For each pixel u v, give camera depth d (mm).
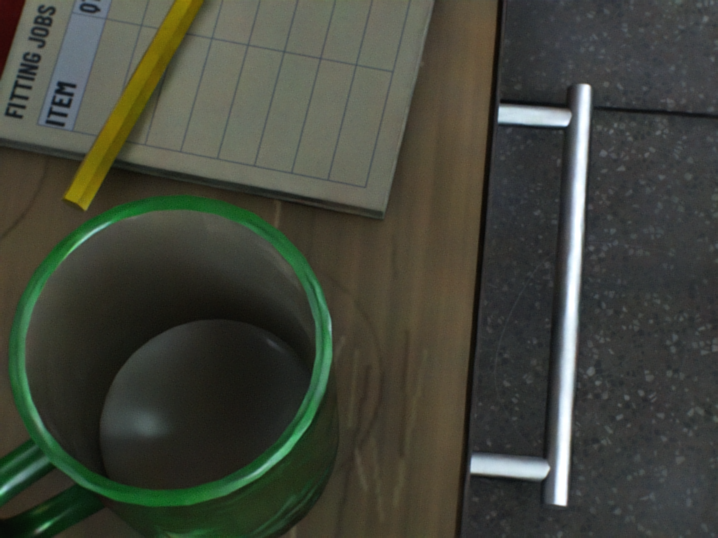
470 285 517
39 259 526
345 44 536
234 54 536
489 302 1352
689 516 1290
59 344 448
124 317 481
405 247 522
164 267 464
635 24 1425
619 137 1393
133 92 525
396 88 530
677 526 1288
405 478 499
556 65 1416
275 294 464
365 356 511
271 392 503
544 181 1383
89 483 406
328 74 533
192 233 443
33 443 422
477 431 1319
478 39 543
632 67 1412
